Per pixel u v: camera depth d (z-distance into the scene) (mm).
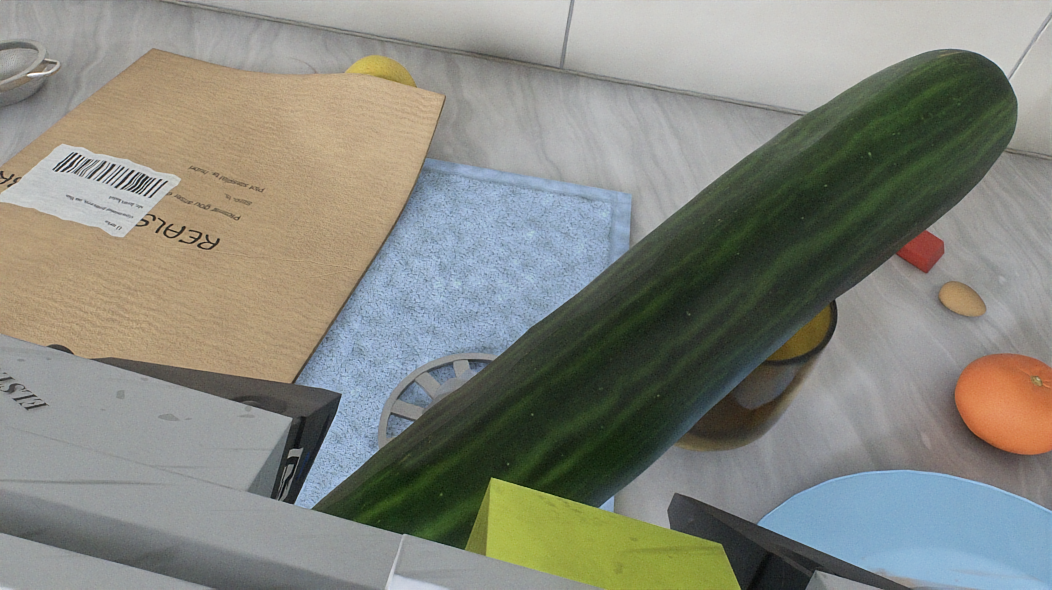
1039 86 529
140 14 537
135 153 436
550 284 417
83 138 442
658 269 158
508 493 85
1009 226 509
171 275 383
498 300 405
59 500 75
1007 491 374
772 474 363
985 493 349
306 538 82
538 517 82
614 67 554
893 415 395
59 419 89
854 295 448
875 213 154
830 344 421
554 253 433
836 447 378
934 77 159
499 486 86
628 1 517
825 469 369
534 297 410
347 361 368
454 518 146
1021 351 436
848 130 159
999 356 385
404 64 539
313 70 521
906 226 161
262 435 100
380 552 84
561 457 148
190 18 541
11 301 361
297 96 473
